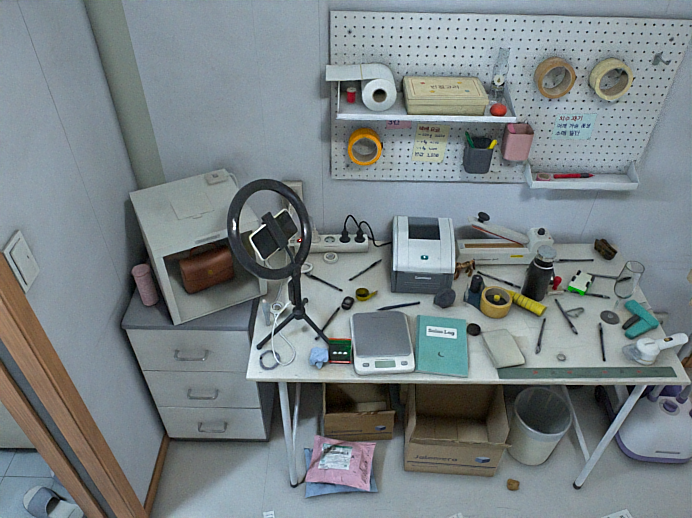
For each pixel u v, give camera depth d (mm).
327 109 1632
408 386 2128
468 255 1823
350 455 1995
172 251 1469
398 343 1566
